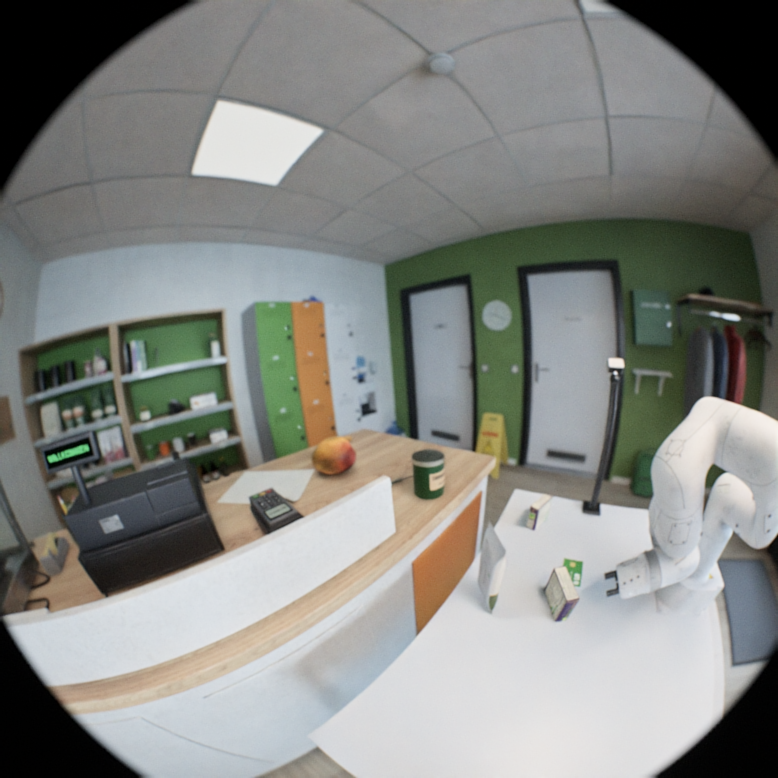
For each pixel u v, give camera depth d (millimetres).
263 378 1751
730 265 586
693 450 149
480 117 661
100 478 923
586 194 1118
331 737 129
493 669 234
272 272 2088
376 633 471
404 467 816
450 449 928
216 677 155
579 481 2000
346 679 388
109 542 218
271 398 1816
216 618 214
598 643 207
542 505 551
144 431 1341
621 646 177
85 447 214
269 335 1746
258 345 1689
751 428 77
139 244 1046
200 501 430
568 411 2173
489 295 2375
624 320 1544
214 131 489
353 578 379
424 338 3171
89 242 606
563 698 140
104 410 972
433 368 3180
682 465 155
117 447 1016
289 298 2278
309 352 2034
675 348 1249
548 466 2405
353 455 780
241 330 1960
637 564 240
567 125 547
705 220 602
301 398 2021
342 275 2722
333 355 2225
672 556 170
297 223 1703
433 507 585
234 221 1383
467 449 3083
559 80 284
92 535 189
